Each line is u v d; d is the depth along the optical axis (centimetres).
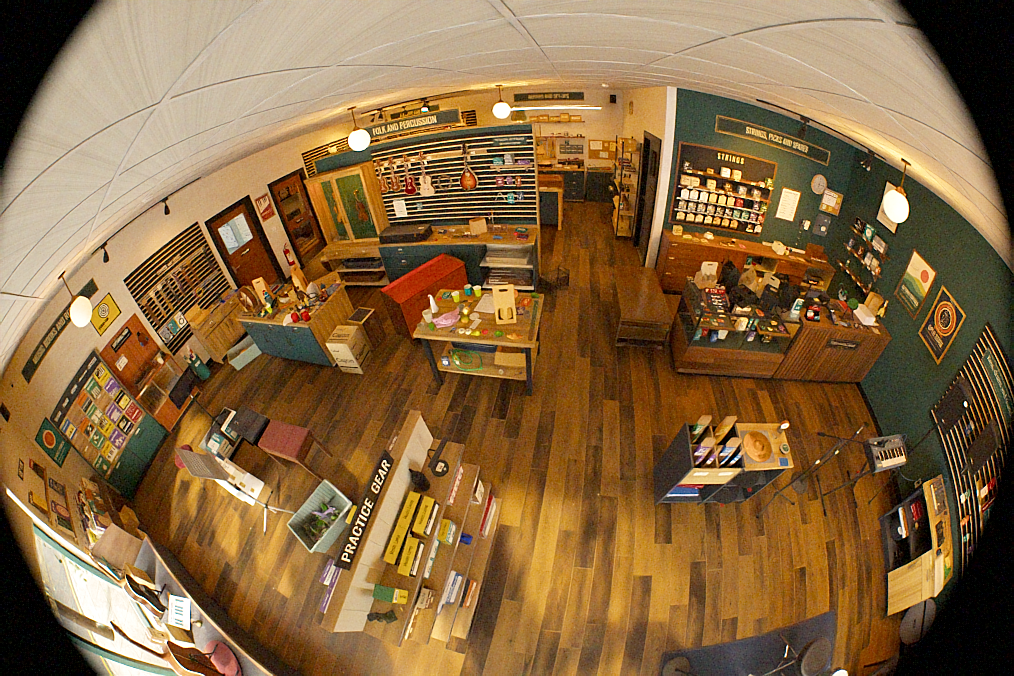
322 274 593.5
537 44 93.5
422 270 404.2
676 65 112.6
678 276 397.0
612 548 199.1
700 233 380.6
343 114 332.4
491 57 121.2
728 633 120.8
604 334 376.8
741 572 155.0
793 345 241.2
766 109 230.8
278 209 531.7
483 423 301.6
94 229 71.3
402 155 387.8
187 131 57.4
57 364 115.4
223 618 125.6
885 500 125.3
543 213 602.5
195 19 11.2
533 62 146.7
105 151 21.8
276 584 177.9
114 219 99.3
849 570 102.8
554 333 387.4
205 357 405.2
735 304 267.5
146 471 243.6
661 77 185.6
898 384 159.2
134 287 255.0
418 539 123.6
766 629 108.6
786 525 168.3
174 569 137.6
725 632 122.4
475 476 183.6
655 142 346.9
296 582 182.9
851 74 22.0
